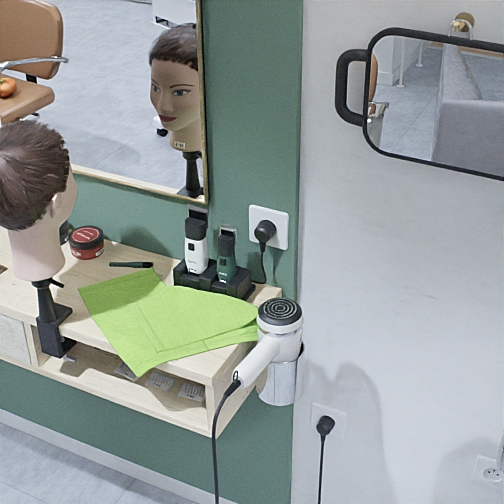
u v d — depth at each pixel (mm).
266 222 1640
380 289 1641
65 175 1454
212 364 1532
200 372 1515
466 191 1448
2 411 2499
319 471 1950
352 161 1522
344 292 1685
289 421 1925
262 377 1601
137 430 2213
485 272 1514
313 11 1405
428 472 1838
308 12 1410
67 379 1718
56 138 1430
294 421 1947
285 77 1472
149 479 2324
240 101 1540
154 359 1541
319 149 1541
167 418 1632
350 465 1940
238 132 1578
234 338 1587
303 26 1428
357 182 1540
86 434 2336
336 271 1667
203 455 2139
